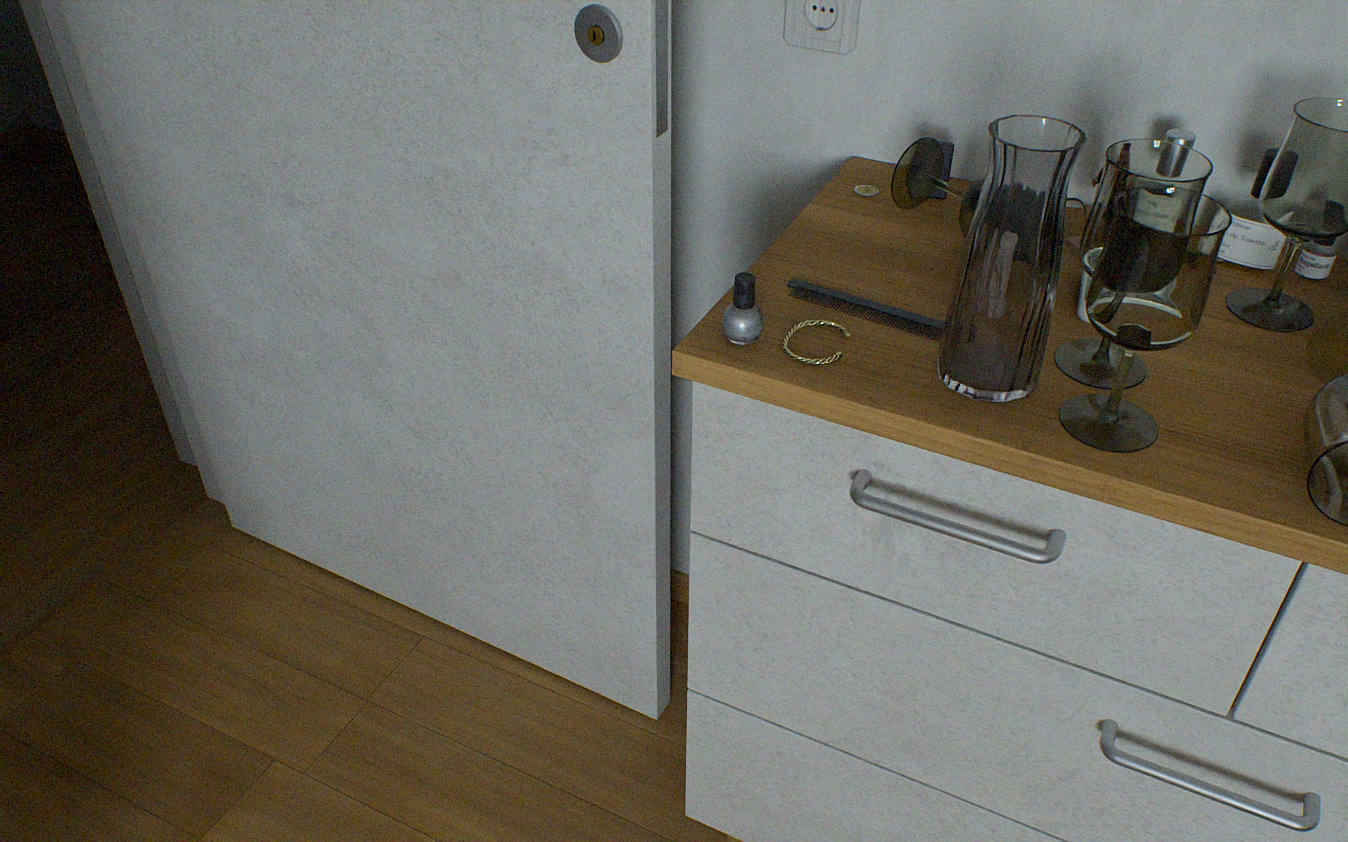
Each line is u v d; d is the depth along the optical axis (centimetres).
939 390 87.7
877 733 109.4
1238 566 80.6
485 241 123.6
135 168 147.8
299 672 166.7
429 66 113.8
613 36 100.7
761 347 92.2
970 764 105.7
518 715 161.0
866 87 118.6
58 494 197.9
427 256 129.6
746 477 98.0
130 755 154.6
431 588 169.8
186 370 169.7
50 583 180.5
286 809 148.2
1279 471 80.2
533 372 131.7
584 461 136.0
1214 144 106.1
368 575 177.0
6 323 242.2
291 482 172.8
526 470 142.5
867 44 115.9
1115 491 79.9
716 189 134.1
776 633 107.9
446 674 166.8
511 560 155.3
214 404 171.2
